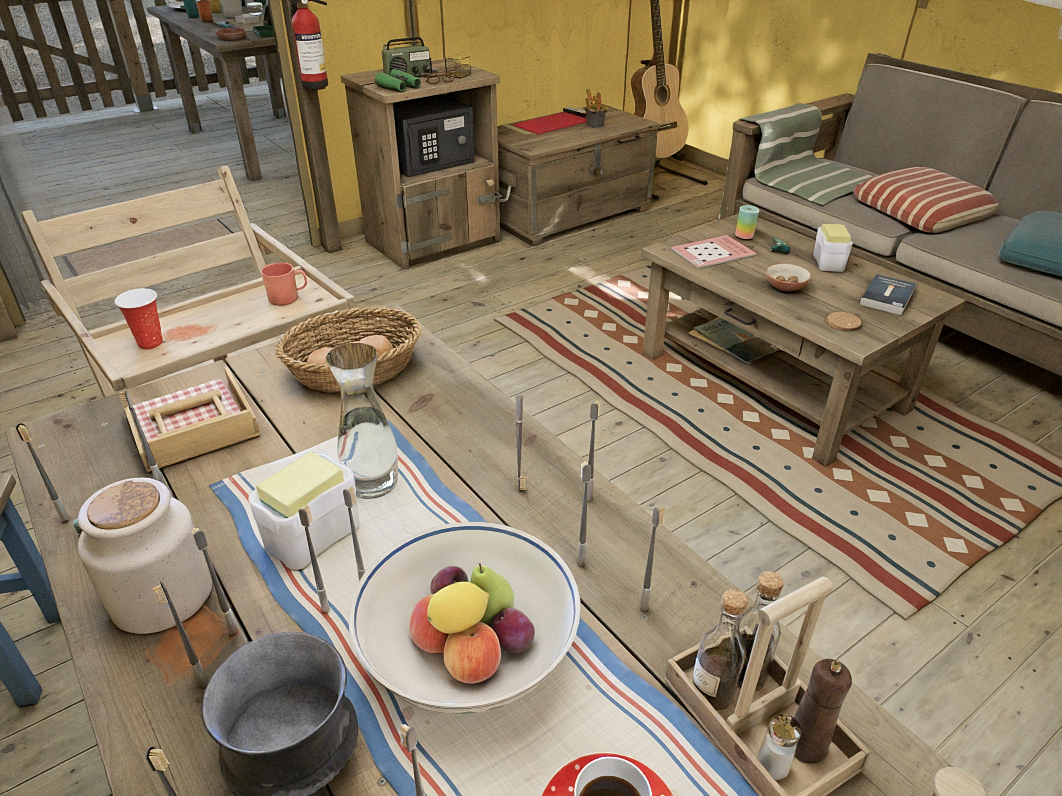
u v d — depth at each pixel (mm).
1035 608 2046
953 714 1799
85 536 1012
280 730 931
